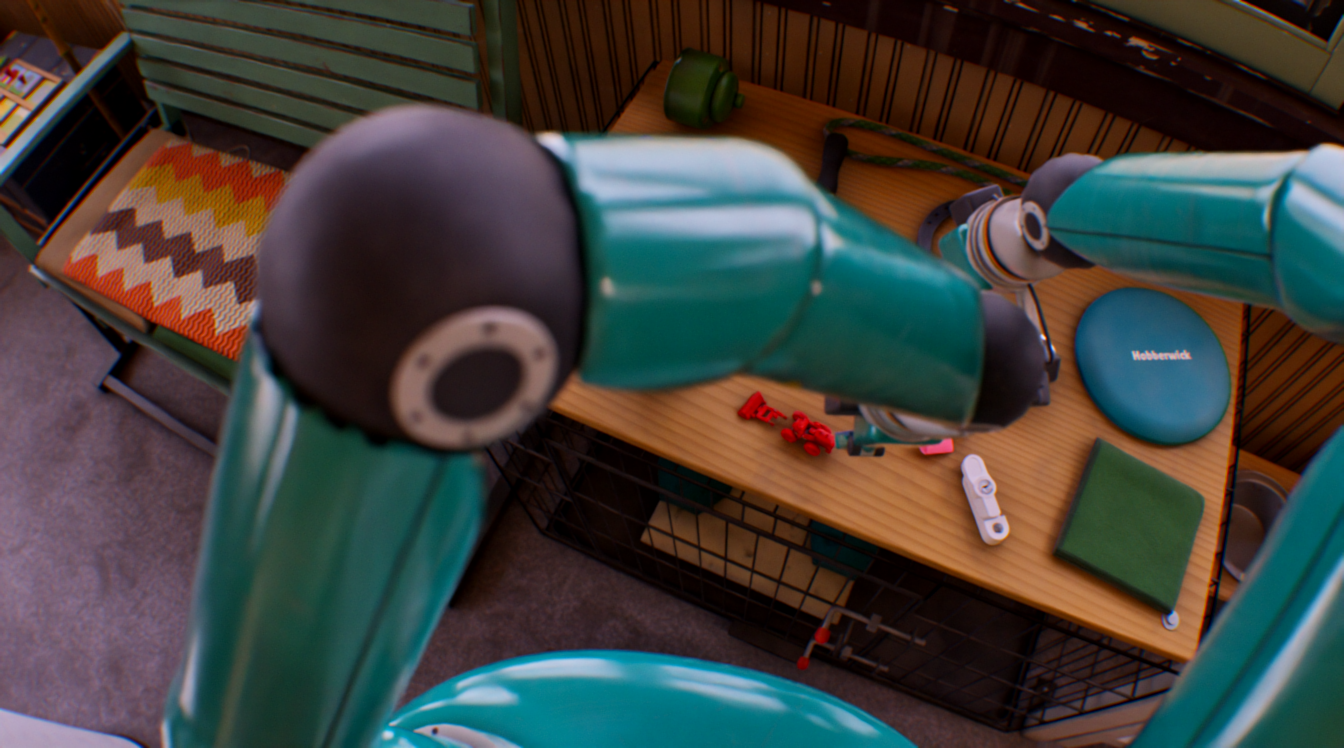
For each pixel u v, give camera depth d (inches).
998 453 32.57
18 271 75.75
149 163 53.92
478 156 7.14
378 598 8.58
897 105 43.04
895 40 39.51
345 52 45.01
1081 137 38.64
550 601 56.53
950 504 31.66
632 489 59.82
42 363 69.20
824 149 39.55
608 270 7.79
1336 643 7.75
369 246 6.58
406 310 6.65
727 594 55.70
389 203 6.62
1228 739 8.77
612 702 21.61
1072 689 51.09
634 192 8.07
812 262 9.14
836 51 41.79
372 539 7.99
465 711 21.46
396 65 44.01
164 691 53.58
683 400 34.53
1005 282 21.58
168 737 10.73
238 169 53.10
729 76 39.38
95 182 58.44
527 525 59.35
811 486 32.39
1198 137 33.95
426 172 6.81
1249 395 47.24
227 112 54.27
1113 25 30.77
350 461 7.41
